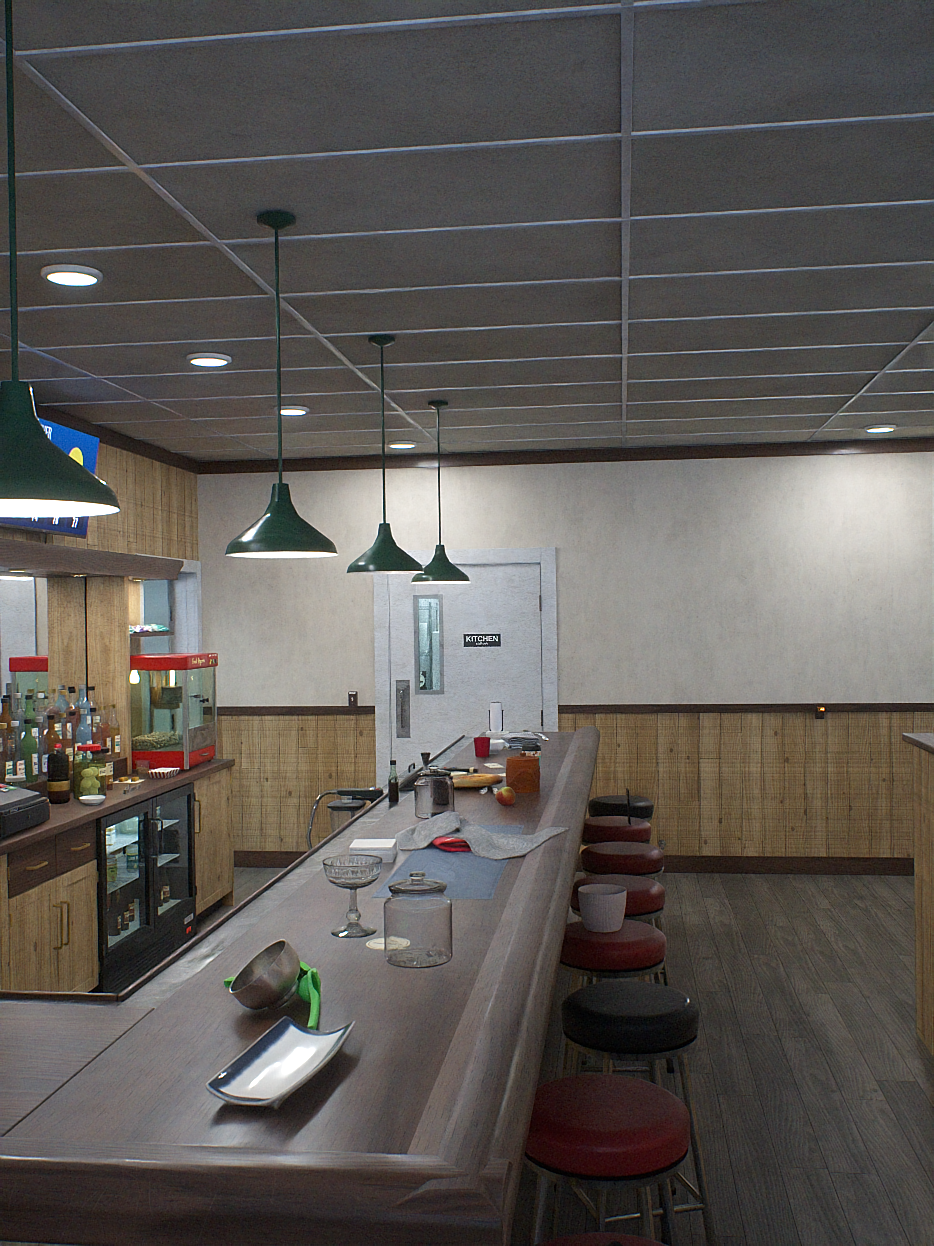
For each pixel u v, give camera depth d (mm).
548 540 8284
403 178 3120
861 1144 3979
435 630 11884
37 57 2407
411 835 3815
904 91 2641
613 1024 2996
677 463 8166
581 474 8250
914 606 7977
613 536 8227
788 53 2453
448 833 3640
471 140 2878
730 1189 3682
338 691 8487
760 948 6315
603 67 2504
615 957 3661
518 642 8321
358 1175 1437
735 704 8120
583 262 3888
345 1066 1870
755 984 5706
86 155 2935
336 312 4477
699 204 3352
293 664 8527
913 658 7981
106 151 2912
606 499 8230
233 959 2468
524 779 4716
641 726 8217
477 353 5211
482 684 8357
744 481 8110
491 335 4880
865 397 6428
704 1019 5225
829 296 4353
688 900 7394
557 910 2767
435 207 3345
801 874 8075
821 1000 5457
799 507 8065
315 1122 1663
